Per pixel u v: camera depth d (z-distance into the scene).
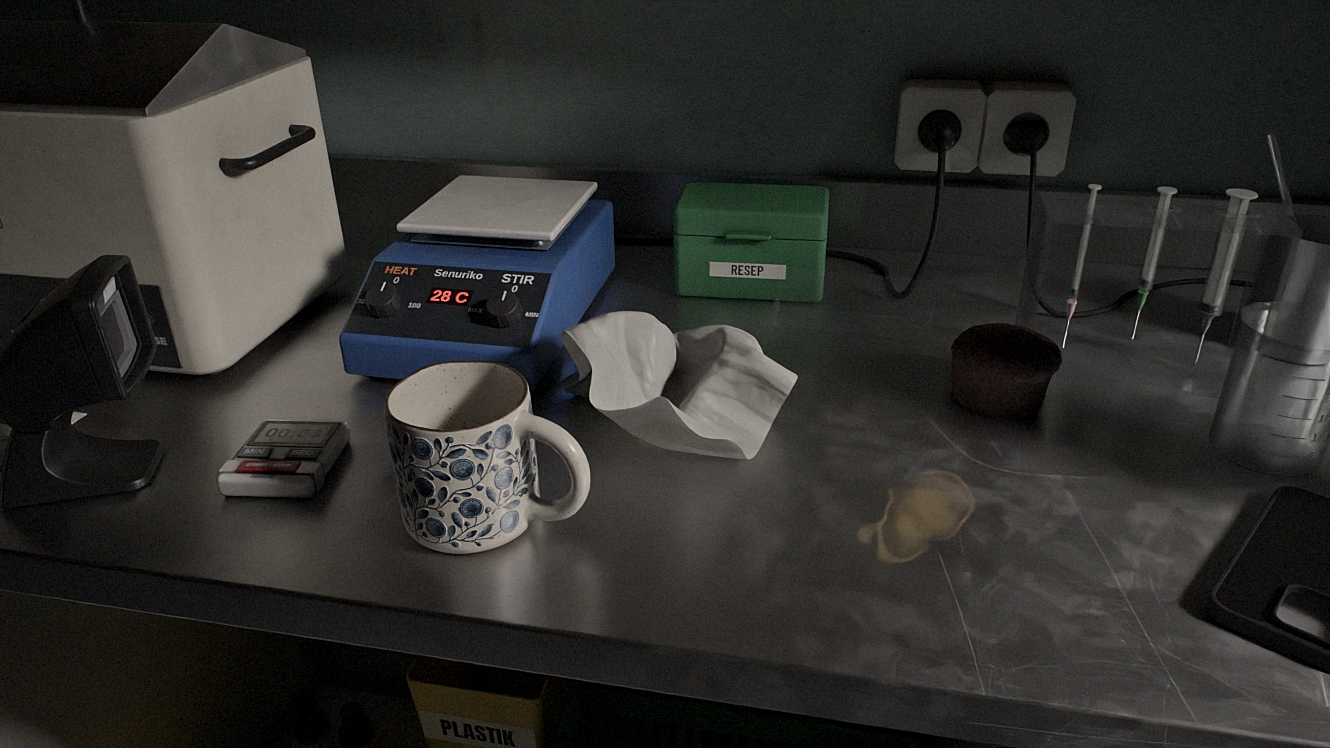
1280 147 0.908
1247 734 0.471
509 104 1.052
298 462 0.658
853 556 0.590
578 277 0.843
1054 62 0.916
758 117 1.000
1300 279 0.761
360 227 1.110
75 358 0.604
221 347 0.777
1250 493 0.638
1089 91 0.921
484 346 0.751
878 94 0.964
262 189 0.808
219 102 0.746
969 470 0.667
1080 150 0.948
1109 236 0.962
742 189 0.929
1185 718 0.479
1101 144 0.941
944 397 0.753
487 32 1.020
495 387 0.628
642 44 0.991
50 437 0.645
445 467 0.560
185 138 0.713
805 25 0.949
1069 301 0.773
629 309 0.903
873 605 0.553
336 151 1.124
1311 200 0.919
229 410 0.757
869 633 0.533
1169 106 0.912
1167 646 0.521
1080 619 0.540
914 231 1.003
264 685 1.409
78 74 0.723
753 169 1.027
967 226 0.988
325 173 0.899
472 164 1.075
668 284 0.952
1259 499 0.632
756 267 0.896
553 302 0.780
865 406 0.743
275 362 0.826
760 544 0.602
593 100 1.030
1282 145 0.907
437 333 0.763
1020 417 0.725
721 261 0.900
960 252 1.002
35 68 0.735
